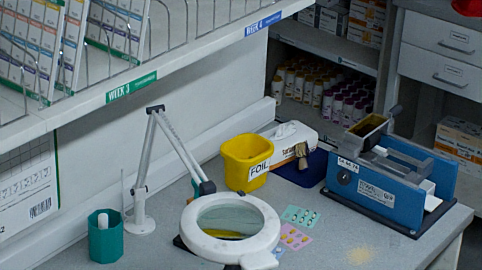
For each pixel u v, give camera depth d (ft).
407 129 13.677
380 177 6.707
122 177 6.559
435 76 10.992
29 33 4.749
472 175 12.134
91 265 6.208
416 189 6.540
